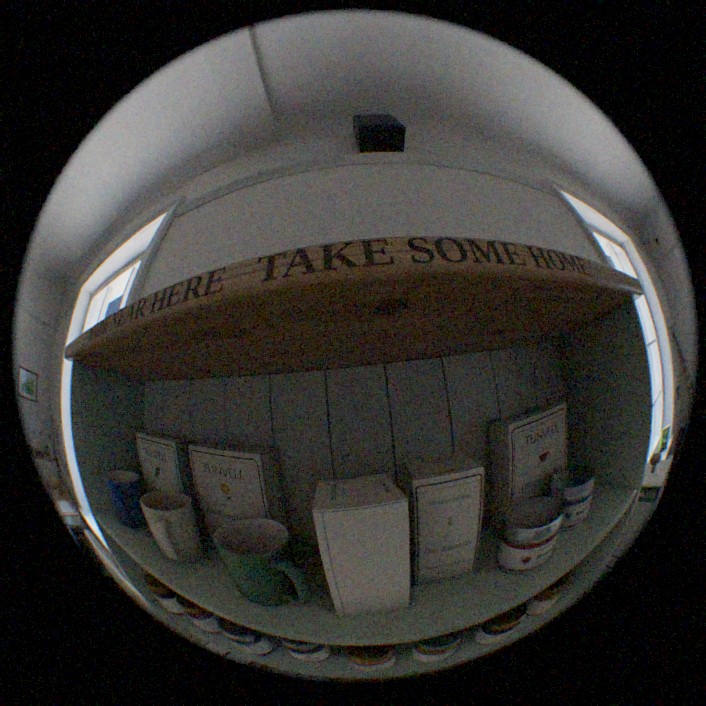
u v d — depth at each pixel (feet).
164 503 0.525
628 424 0.325
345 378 0.975
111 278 2.107
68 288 2.130
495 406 0.888
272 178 1.576
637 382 0.309
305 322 0.439
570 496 0.360
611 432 0.435
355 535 0.362
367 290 0.337
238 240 1.342
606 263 1.098
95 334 0.334
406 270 0.303
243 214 1.441
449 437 0.868
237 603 0.217
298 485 0.841
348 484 0.535
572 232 1.285
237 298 0.315
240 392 0.981
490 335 0.683
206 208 1.572
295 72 0.878
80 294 1.741
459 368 0.955
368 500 0.415
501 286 0.338
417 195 1.375
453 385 0.934
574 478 0.411
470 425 0.874
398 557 0.344
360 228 1.280
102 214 1.467
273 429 0.924
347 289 0.329
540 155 1.680
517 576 0.227
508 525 0.384
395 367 0.976
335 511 0.378
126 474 0.560
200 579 0.267
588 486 0.318
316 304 0.367
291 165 1.534
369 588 0.300
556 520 0.270
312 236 1.284
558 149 1.327
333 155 1.665
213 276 0.323
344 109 1.642
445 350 0.848
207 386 0.998
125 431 0.748
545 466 0.593
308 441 0.902
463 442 0.855
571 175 1.684
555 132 0.984
